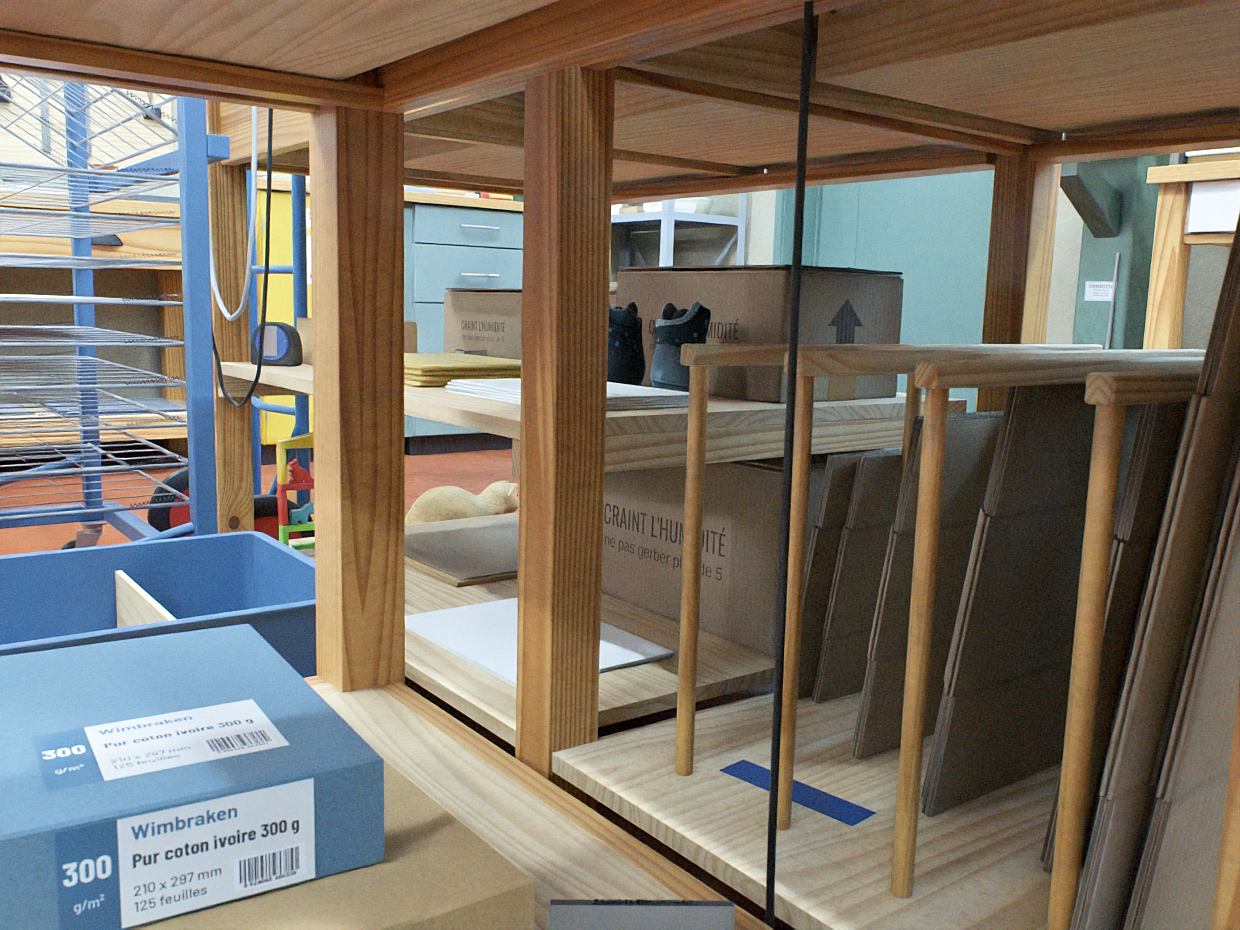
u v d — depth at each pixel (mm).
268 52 822
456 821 697
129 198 3112
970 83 1036
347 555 1003
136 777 596
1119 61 930
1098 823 592
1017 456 816
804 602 1105
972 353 919
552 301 937
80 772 600
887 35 972
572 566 982
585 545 987
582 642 1001
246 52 824
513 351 1774
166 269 3205
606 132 940
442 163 1764
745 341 1289
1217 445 545
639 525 1464
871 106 1121
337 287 964
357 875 628
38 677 745
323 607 1043
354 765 624
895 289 1359
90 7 705
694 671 941
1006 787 950
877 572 1131
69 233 1913
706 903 636
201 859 582
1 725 662
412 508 2354
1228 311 520
